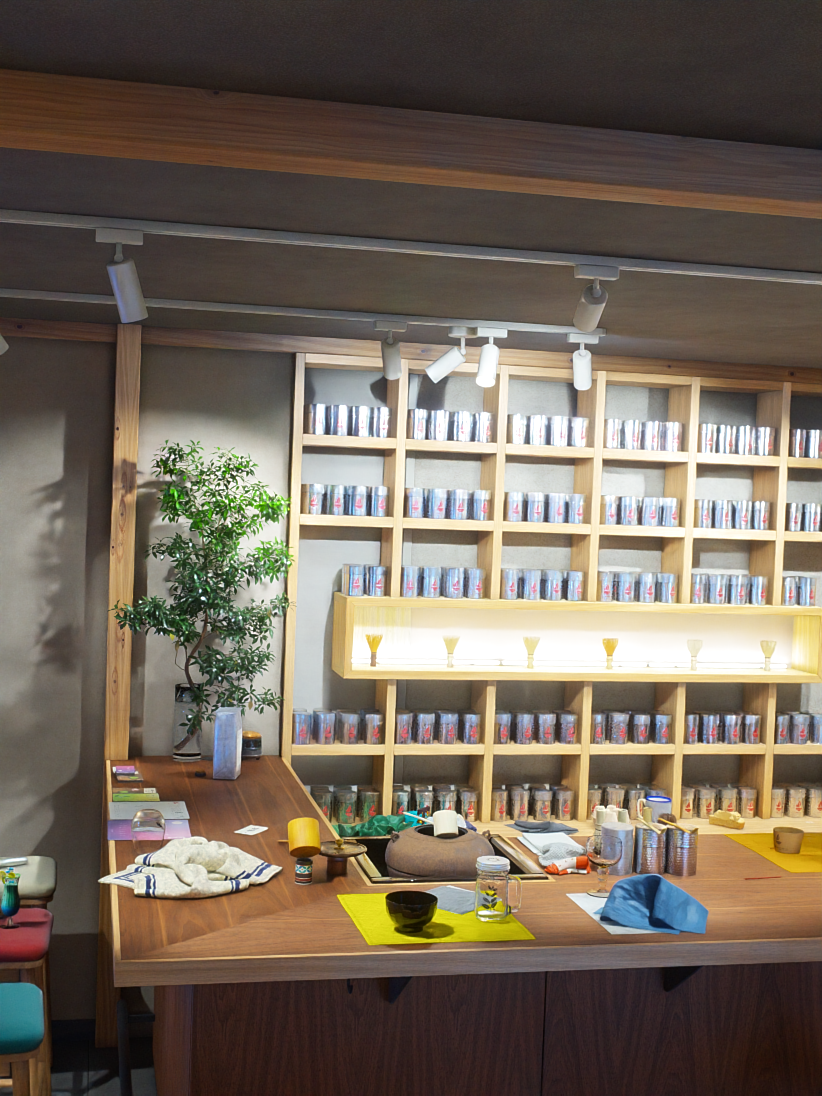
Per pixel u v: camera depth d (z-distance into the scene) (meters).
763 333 4.150
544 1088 3.117
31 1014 3.111
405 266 3.183
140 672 4.683
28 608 4.596
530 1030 3.104
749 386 5.061
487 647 5.053
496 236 2.775
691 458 5.025
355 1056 3.021
